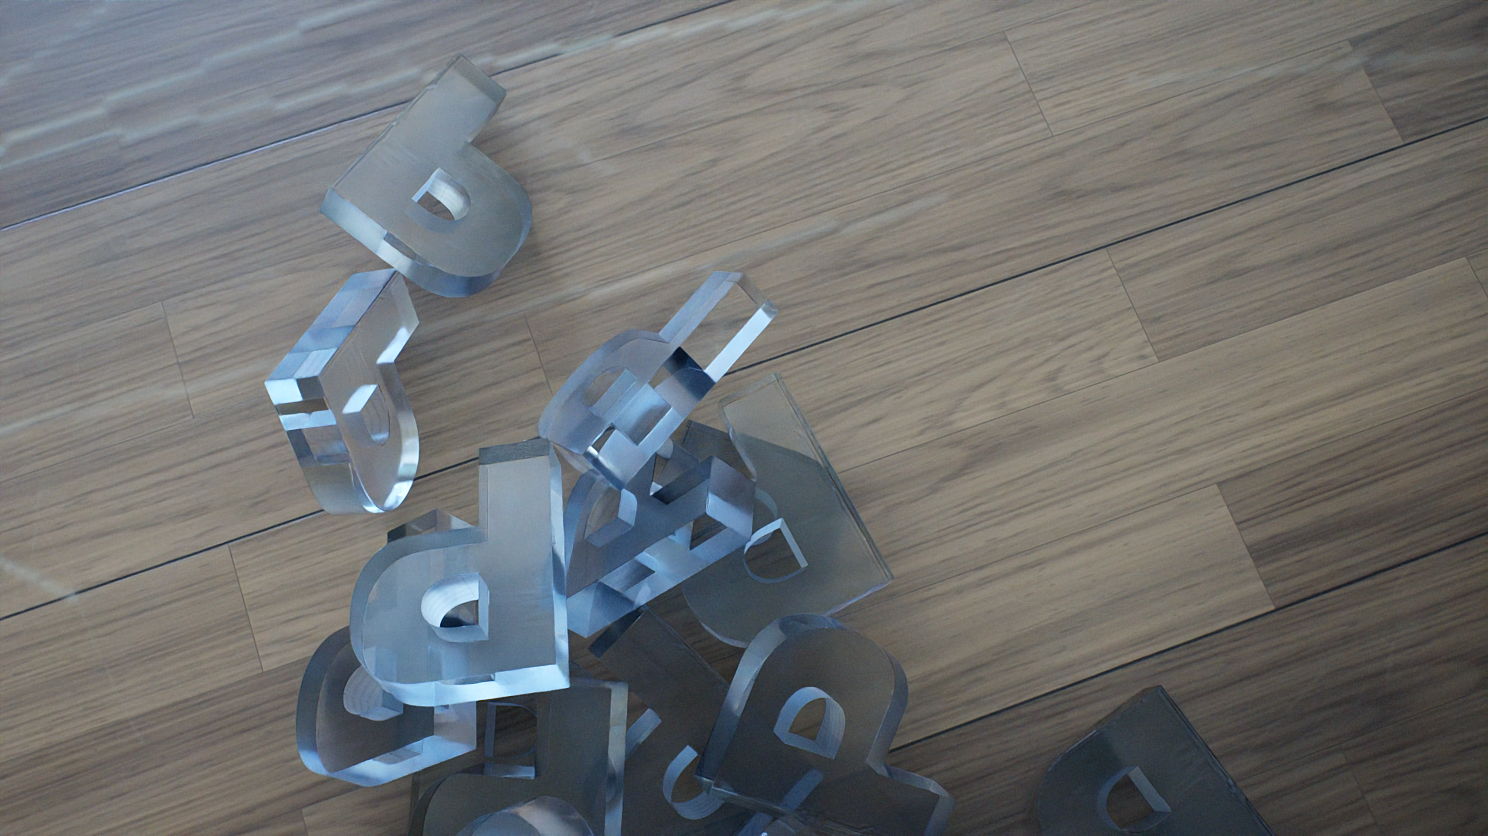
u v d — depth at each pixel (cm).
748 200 70.9
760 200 70.9
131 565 66.0
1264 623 65.2
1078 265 69.9
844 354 68.7
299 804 63.1
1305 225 70.5
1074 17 73.7
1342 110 72.2
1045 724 64.0
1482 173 71.2
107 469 67.2
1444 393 68.1
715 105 72.3
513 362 68.6
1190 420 67.8
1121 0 73.9
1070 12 73.7
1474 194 70.9
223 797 63.2
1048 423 67.8
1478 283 69.6
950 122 72.0
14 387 68.3
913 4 73.9
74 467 67.3
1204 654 64.8
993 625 65.2
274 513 66.6
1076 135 71.8
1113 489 66.9
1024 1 73.9
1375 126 71.9
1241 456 67.3
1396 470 67.1
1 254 70.2
